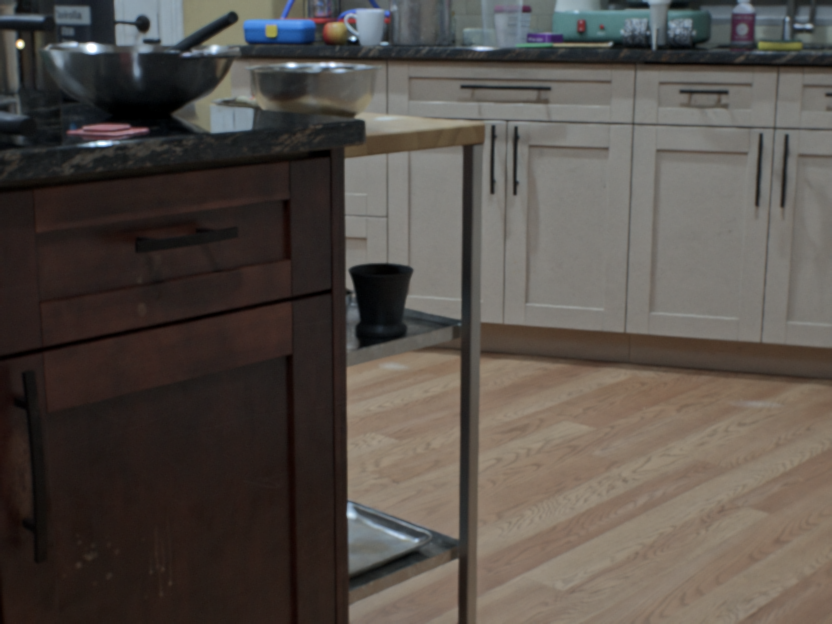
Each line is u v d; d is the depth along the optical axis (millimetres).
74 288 1386
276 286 1573
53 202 1344
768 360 3904
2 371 1333
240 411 1574
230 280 1522
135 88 1560
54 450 1400
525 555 2641
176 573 1544
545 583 2515
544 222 3924
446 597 2456
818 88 3619
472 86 3860
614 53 3726
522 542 2704
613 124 3807
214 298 1510
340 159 1615
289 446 1640
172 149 1406
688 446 3282
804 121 3640
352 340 2012
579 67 3788
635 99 3762
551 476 3076
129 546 1490
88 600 1462
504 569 2576
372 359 1937
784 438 3343
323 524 1692
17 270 1327
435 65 3911
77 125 1523
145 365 1457
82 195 1366
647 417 3508
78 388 1400
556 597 2456
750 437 3350
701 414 3534
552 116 3841
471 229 2018
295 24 4048
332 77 1812
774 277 3754
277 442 1625
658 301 3874
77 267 1385
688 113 3727
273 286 1570
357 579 2051
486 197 3951
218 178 1487
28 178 1292
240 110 1726
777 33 4184
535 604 2428
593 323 3938
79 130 1449
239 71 4096
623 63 3770
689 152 3757
